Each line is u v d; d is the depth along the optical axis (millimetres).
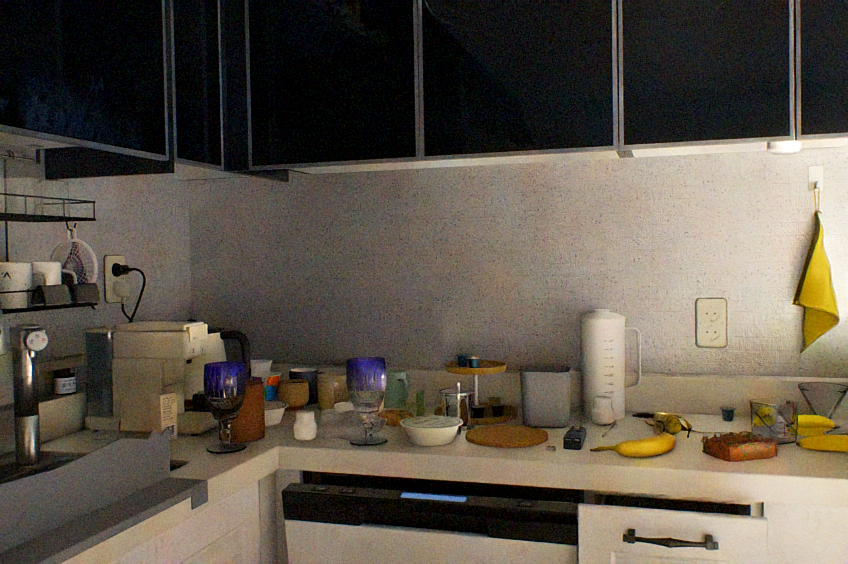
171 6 1803
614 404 1919
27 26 1400
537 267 2147
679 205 2035
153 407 1767
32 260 1855
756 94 1660
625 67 1736
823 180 1935
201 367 2106
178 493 1373
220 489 1504
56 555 1098
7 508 1118
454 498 1560
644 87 1726
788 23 1638
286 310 2371
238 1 2009
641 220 2063
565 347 2131
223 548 1559
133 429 1866
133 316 2098
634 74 1731
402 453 1644
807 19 1628
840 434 1678
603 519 1438
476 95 1835
